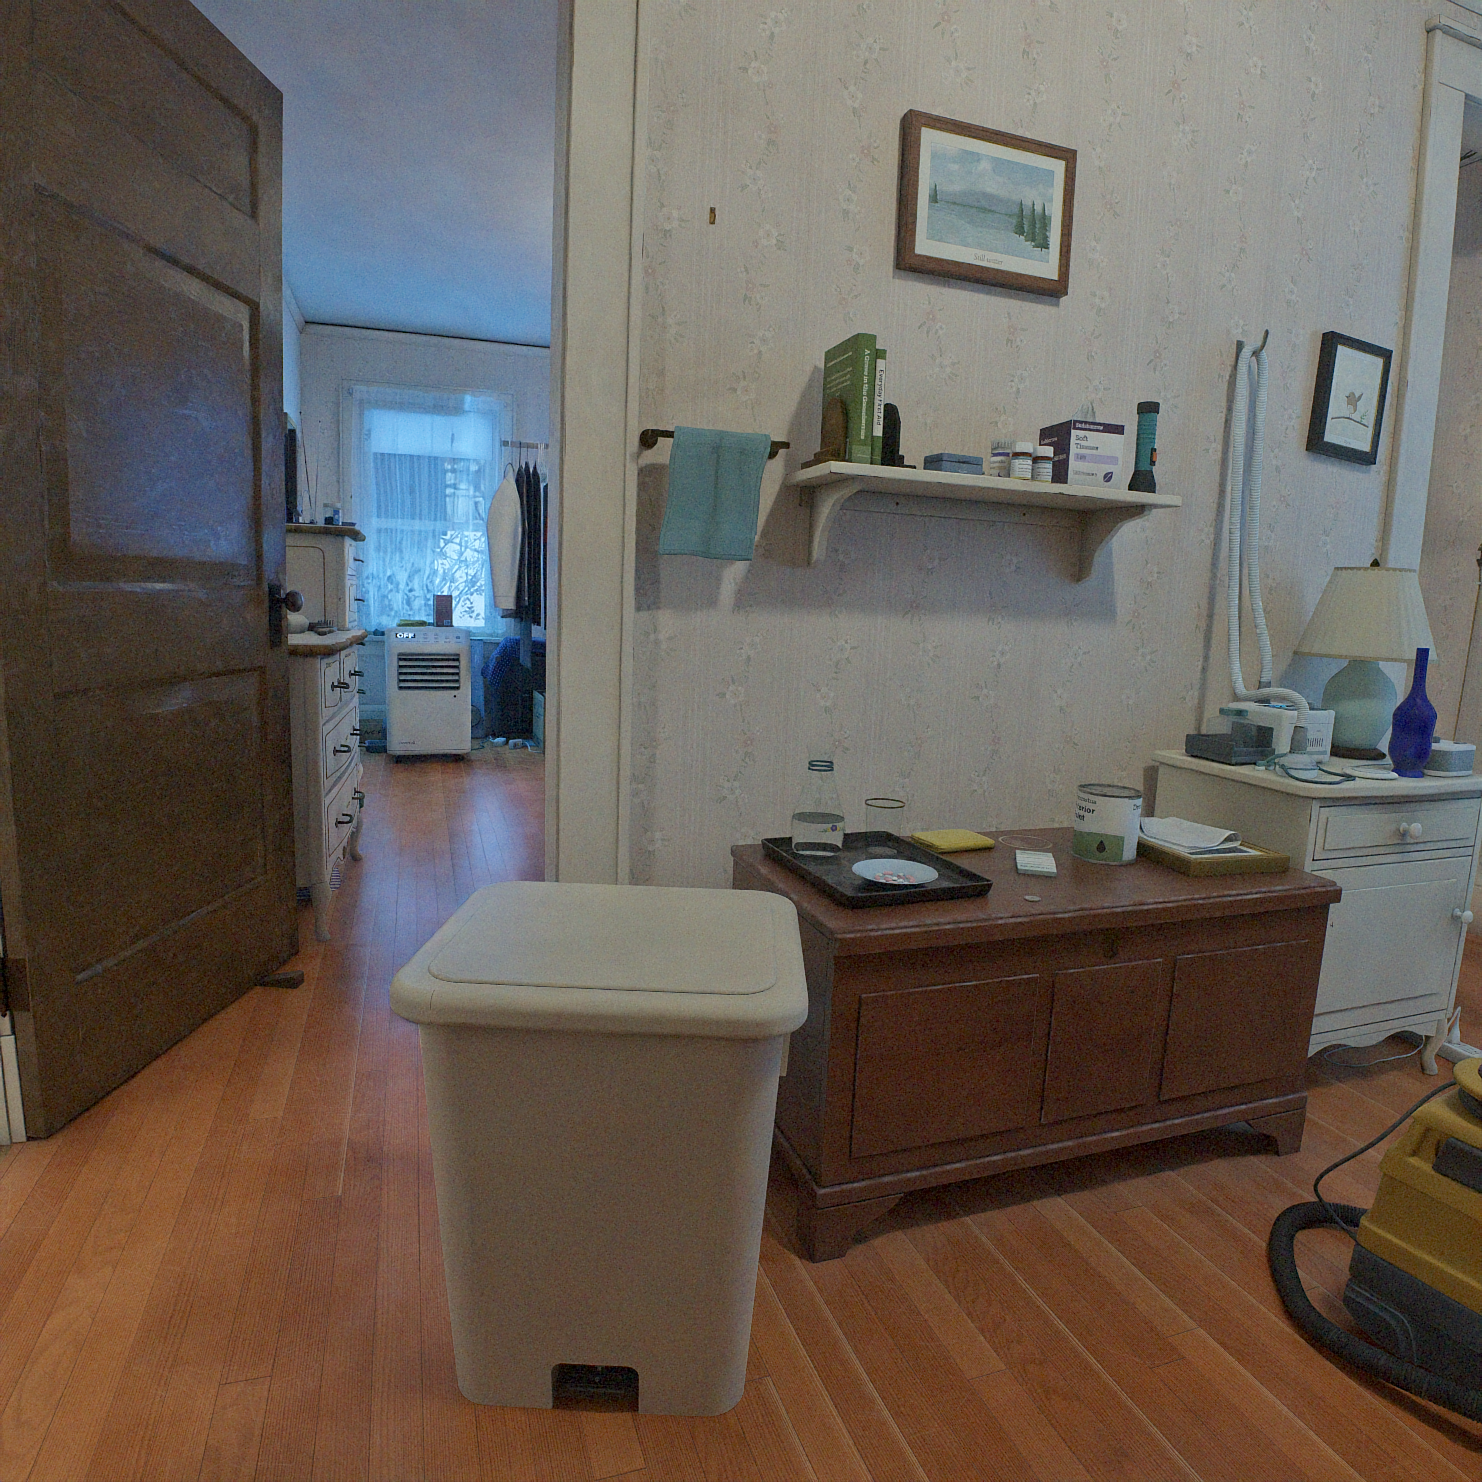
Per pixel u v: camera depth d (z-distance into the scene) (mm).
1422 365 2135
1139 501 1708
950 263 1702
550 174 3395
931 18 1648
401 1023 2007
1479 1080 1110
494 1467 976
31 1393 1020
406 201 3664
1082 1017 1415
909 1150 1353
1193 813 1931
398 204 3694
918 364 1740
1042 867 1553
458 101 2878
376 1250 1304
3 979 1452
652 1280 1018
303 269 4493
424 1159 1526
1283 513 2081
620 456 1571
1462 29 2012
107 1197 1377
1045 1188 1512
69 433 1493
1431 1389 1046
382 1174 1480
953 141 1671
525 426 5898
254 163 1968
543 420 5928
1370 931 1762
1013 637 1895
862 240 1669
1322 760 1903
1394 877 1768
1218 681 2088
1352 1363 1128
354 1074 1785
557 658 1605
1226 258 1931
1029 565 1882
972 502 1801
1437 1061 1979
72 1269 1222
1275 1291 1278
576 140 1472
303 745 2365
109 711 1630
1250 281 1960
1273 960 1533
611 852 1669
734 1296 1028
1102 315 1853
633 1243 1009
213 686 1946
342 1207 1393
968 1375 1126
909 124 1637
